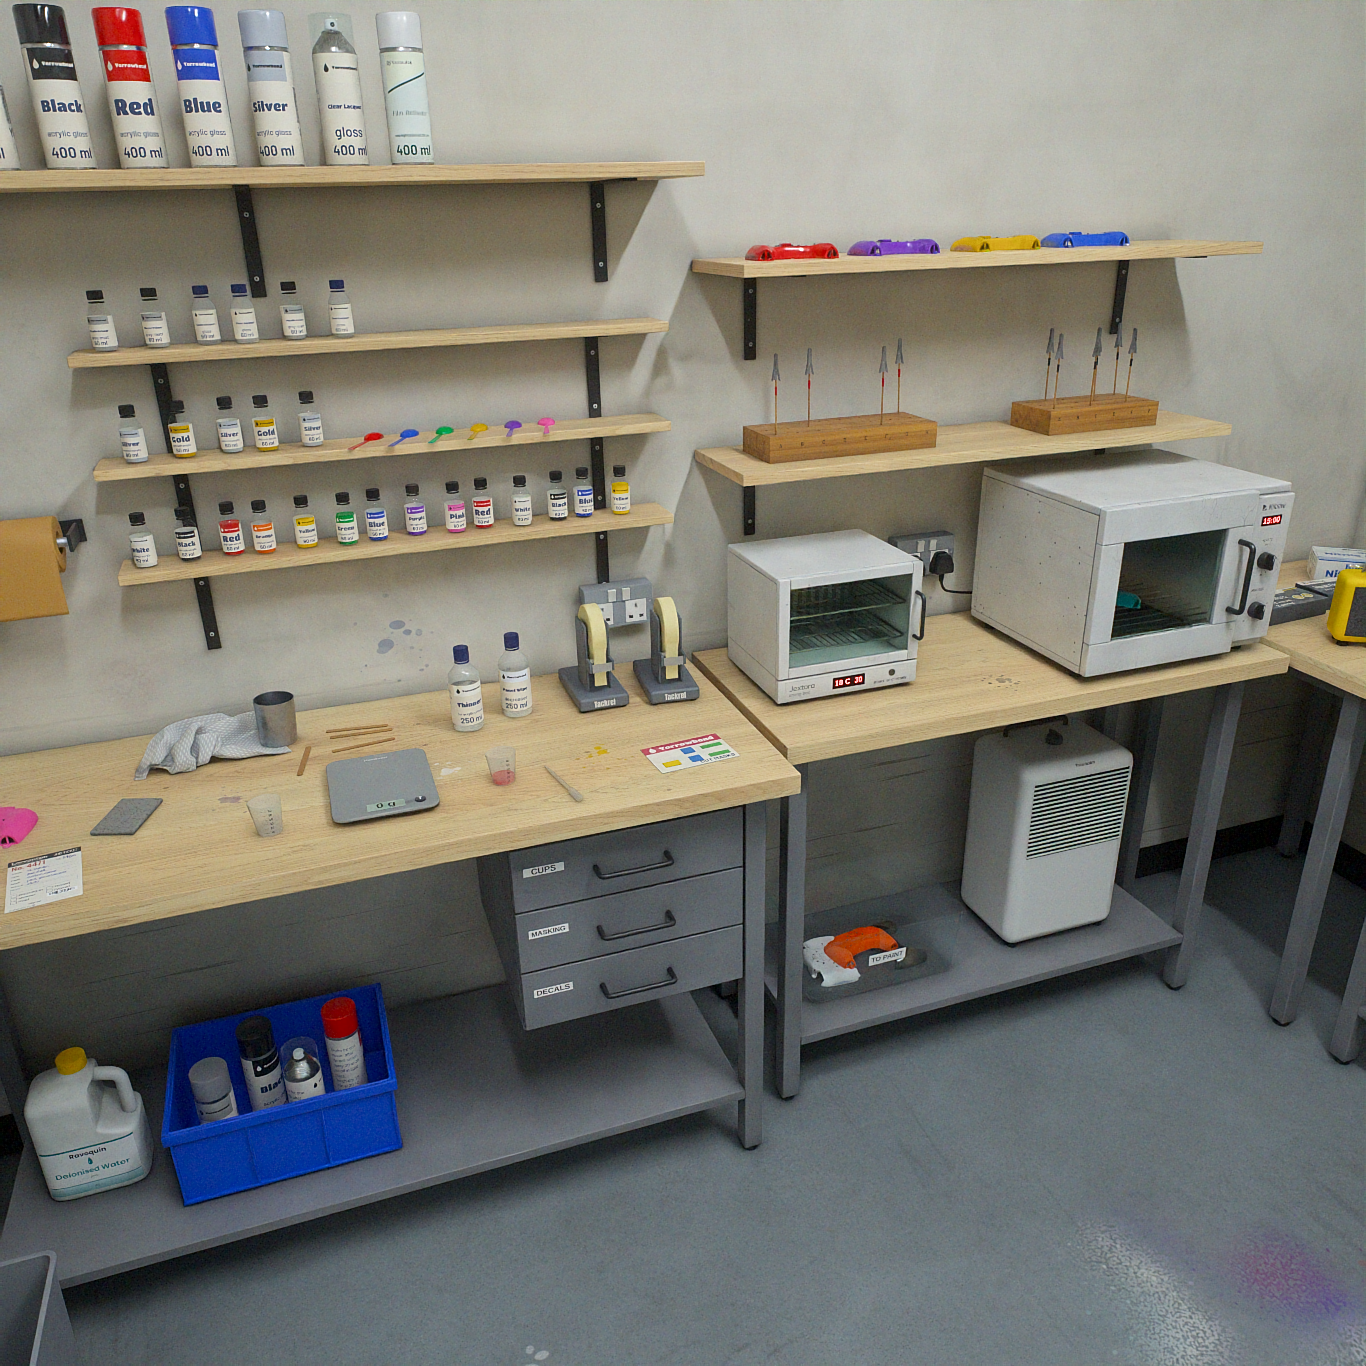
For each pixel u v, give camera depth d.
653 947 2.005
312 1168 2.041
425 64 1.846
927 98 2.142
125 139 1.614
